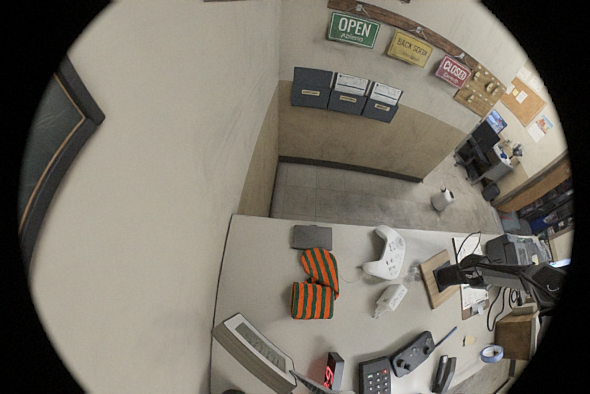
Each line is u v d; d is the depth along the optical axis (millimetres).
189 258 259
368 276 420
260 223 466
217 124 307
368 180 1772
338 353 327
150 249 162
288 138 1480
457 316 359
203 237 312
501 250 392
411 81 822
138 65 89
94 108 58
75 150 53
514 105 1087
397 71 789
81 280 65
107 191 97
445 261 433
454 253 462
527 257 308
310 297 368
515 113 1118
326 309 357
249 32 314
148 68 103
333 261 413
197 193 276
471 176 2118
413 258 449
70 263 57
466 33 369
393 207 1646
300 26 633
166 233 195
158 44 98
